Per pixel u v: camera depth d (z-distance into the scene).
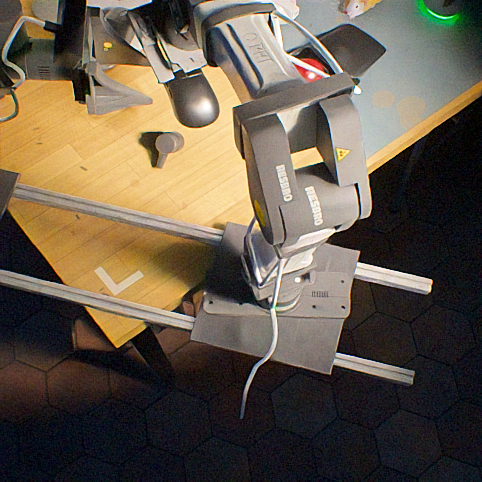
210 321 0.932
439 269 1.833
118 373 1.720
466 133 1.937
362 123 1.083
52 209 1.024
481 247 1.859
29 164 1.053
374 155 1.063
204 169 1.051
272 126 0.523
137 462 1.637
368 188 0.564
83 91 0.890
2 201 0.999
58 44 0.766
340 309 0.929
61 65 0.776
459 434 1.666
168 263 0.992
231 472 1.630
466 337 1.761
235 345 0.919
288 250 0.667
